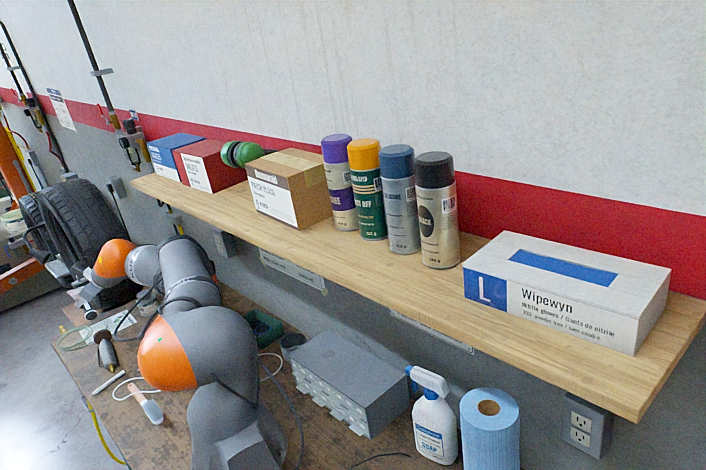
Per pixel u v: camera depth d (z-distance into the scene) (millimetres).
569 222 790
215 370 1041
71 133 2958
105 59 2024
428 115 912
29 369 3126
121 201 2758
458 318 725
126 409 1456
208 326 1044
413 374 1085
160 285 1506
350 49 988
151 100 1846
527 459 1106
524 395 1029
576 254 720
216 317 1067
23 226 3743
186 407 1429
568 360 619
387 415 1258
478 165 875
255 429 1133
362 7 921
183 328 1038
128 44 1789
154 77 1741
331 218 1109
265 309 1833
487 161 858
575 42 672
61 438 2556
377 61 949
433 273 845
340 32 989
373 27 921
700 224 652
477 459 964
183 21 1430
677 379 765
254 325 1733
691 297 696
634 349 603
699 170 627
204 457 1142
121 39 1817
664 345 620
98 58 2079
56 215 2018
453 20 794
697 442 786
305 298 1584
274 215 1131
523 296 686
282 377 1489
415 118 938
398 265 885
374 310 1316
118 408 1464
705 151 614
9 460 2476
